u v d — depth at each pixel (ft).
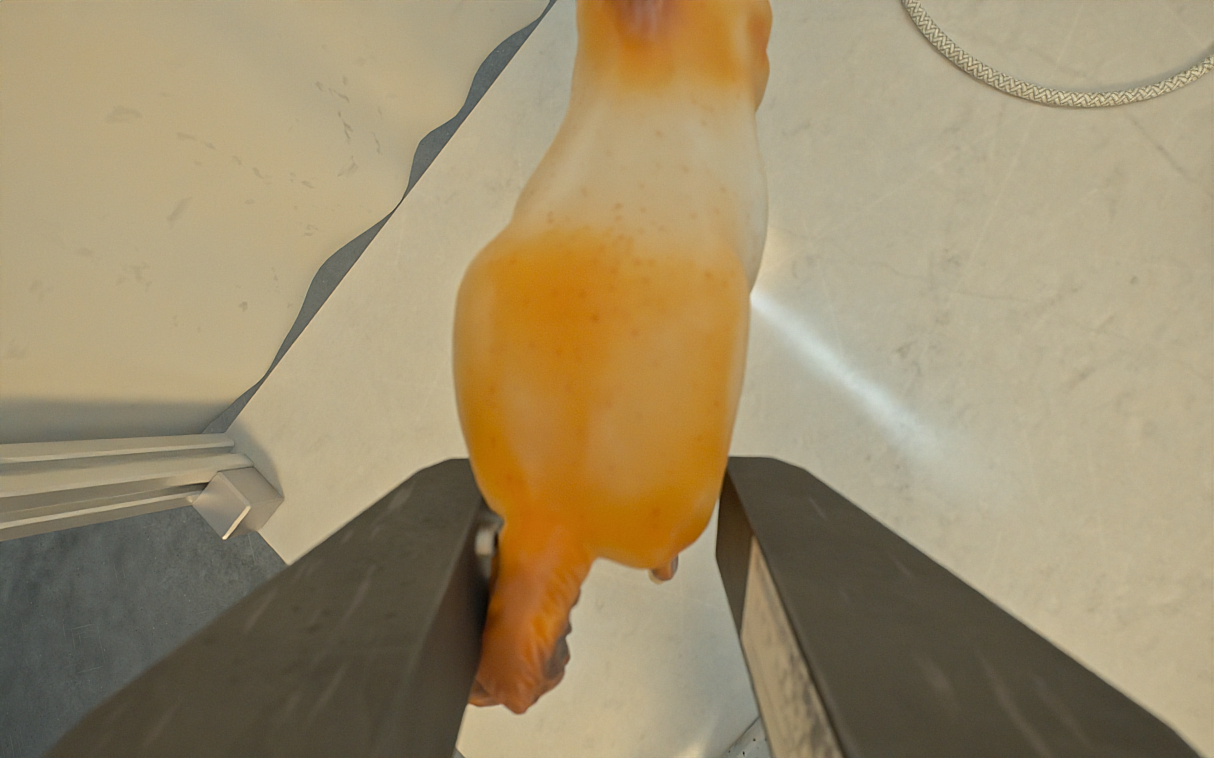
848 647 0.208
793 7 0.920
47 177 0.626
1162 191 0.805
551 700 0.948
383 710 0.186
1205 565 0.776
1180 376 0.791
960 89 0.864
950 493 0.842
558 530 0.265
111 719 0.187
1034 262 0.834
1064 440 0.816
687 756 0.900
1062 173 0.832
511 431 0.265
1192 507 0.781
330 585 0.247
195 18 0.599
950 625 0.218
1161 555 0.786
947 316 0.854
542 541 0.265
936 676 0.196
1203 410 0.784
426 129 1.030
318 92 0.786
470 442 0.291
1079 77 0.833
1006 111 0.850
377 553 0.267
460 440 1.001
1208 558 0.775
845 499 0.305
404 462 1.021
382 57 0.838
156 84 0.618
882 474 0.862
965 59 0.847
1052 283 0.828
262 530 1.073
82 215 0.675
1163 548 0.786
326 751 0.173
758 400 0.903
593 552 0.276
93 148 0.640
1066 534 0.810
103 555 4.259
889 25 0.889
